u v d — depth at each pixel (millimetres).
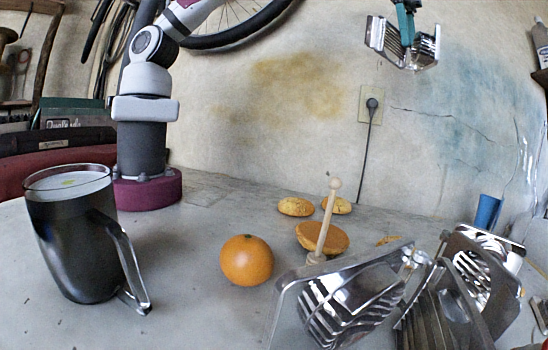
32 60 431
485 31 261
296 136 608
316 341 80
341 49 508
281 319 77
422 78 435
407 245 106
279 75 591
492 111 341
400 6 217
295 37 547
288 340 88
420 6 206
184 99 735
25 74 418
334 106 552
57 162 312
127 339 72
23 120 386
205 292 143
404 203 522
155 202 275
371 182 552
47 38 424
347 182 578
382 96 490
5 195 133
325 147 584
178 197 330
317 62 542
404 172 510
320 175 603
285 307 75
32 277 59
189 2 215
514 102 276
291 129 610
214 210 321
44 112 422
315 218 342
